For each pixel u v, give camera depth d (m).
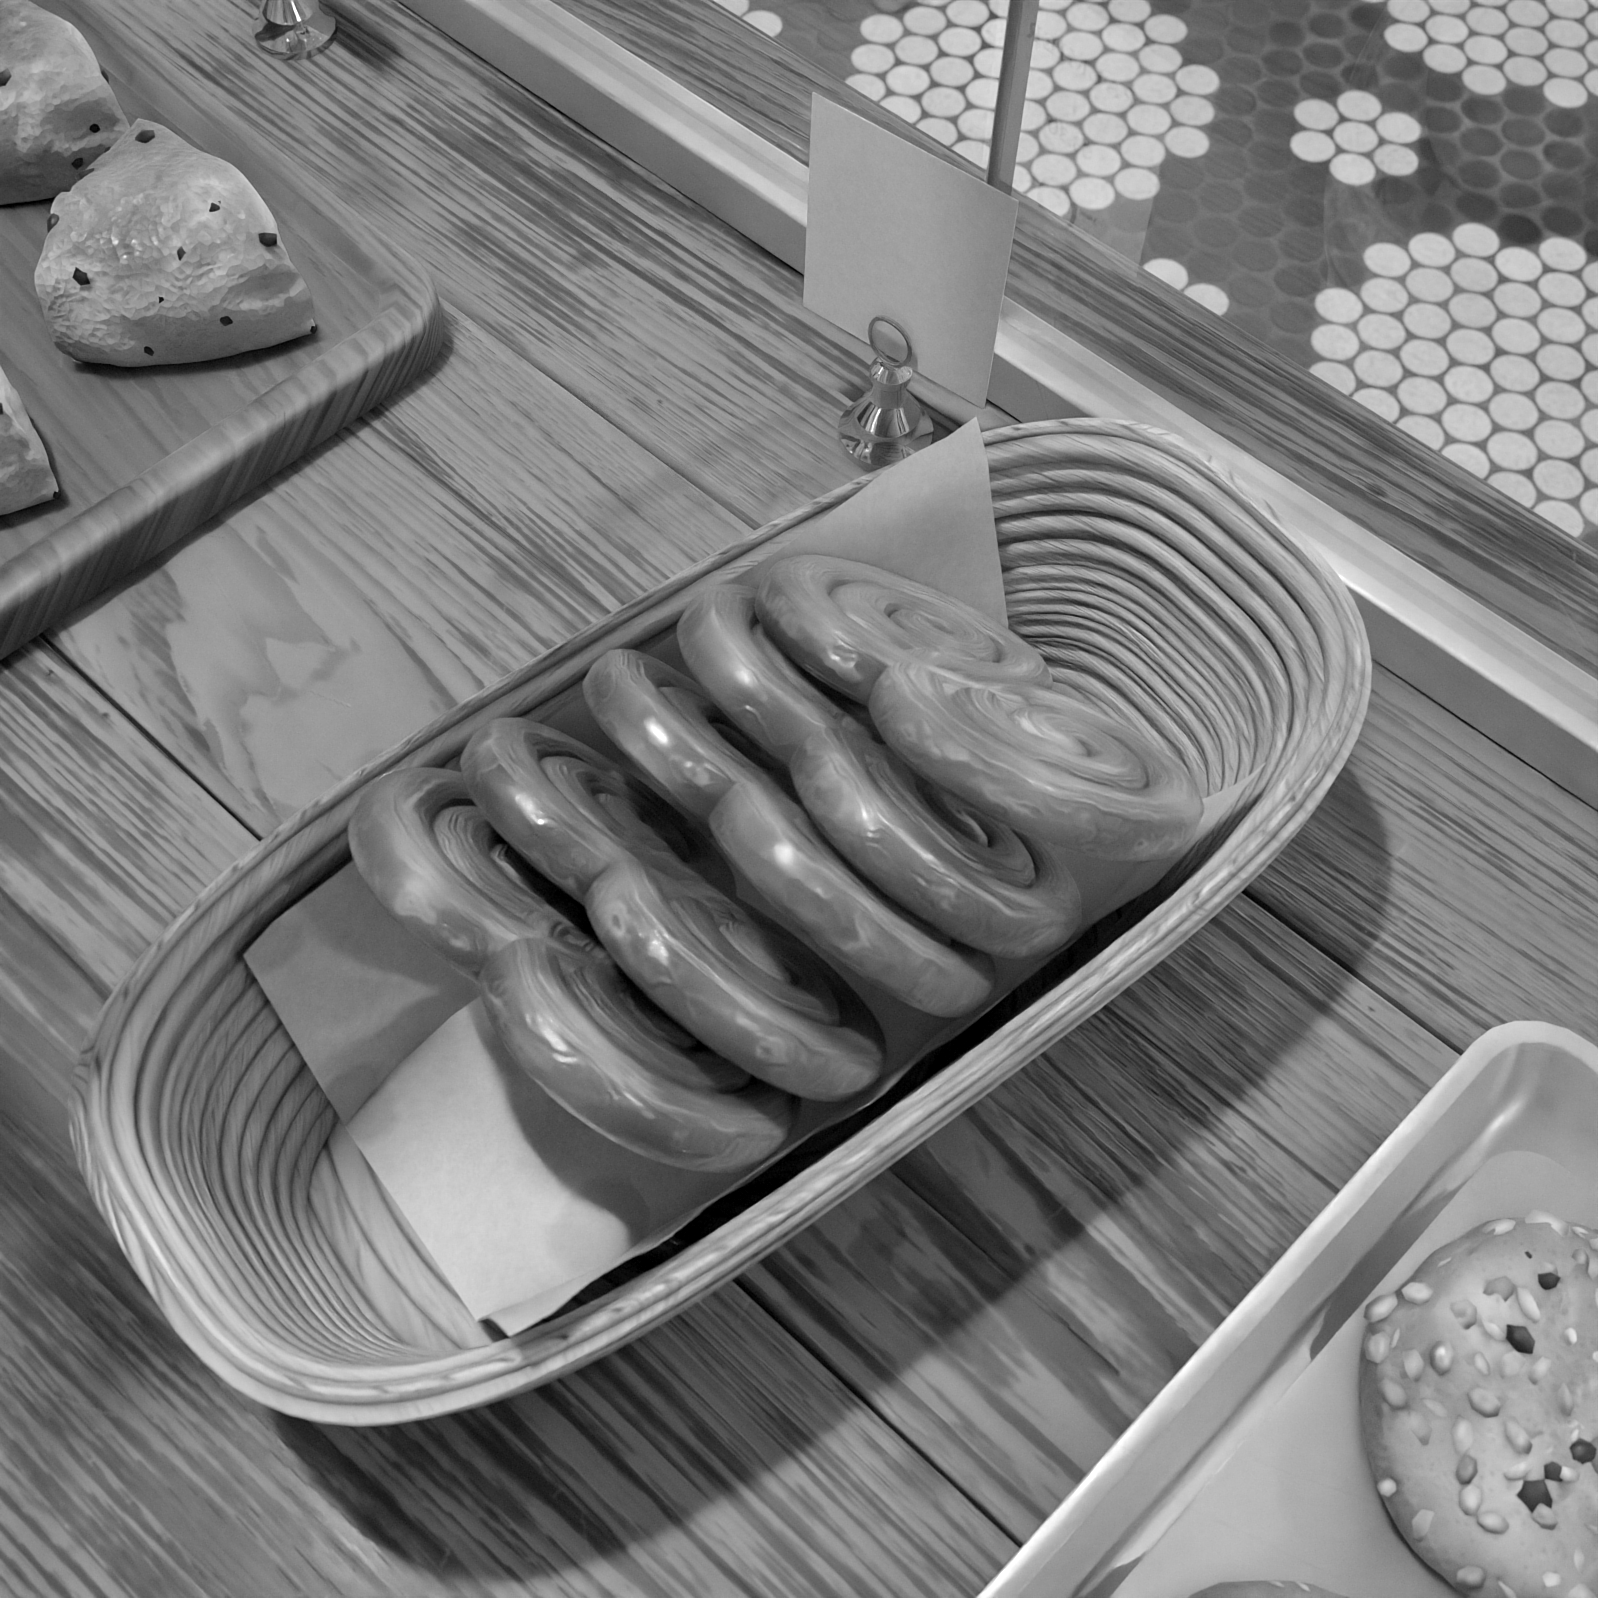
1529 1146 0.452
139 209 0.521
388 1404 0.338
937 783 0.365
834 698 0.398
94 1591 0.397
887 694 0.375
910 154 0.474
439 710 0.511
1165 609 0.477
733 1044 0.343
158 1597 0.397
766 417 0.567
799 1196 0.357
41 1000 0.465
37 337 0.555
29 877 0.482
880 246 0.504
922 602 0.434
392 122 0.629
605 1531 0.405
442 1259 0.419
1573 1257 0.425
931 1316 0.430
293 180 0.585
